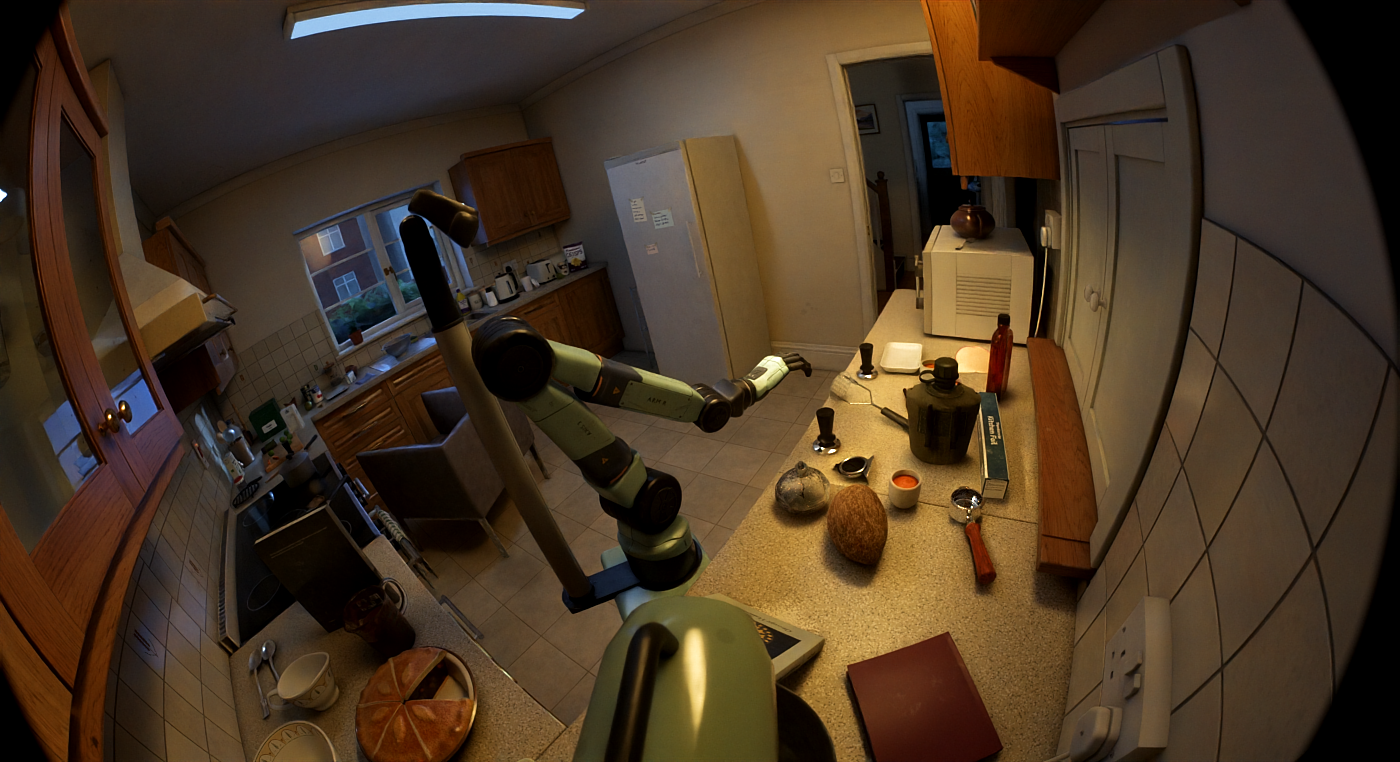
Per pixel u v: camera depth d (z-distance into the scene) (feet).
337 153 7.689
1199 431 0.649
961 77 2.647
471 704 1.615
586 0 5.446
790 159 8.168
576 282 12.137
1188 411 0.730
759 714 0.670
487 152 9.968
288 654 2.016
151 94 1.604
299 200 7.244
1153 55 0.518
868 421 3.198
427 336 10.130
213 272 5.872
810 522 2.481
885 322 4.710
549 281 11.977
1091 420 1.910
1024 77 2.119
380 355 9.639
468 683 1.740
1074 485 1.753
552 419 2.006
